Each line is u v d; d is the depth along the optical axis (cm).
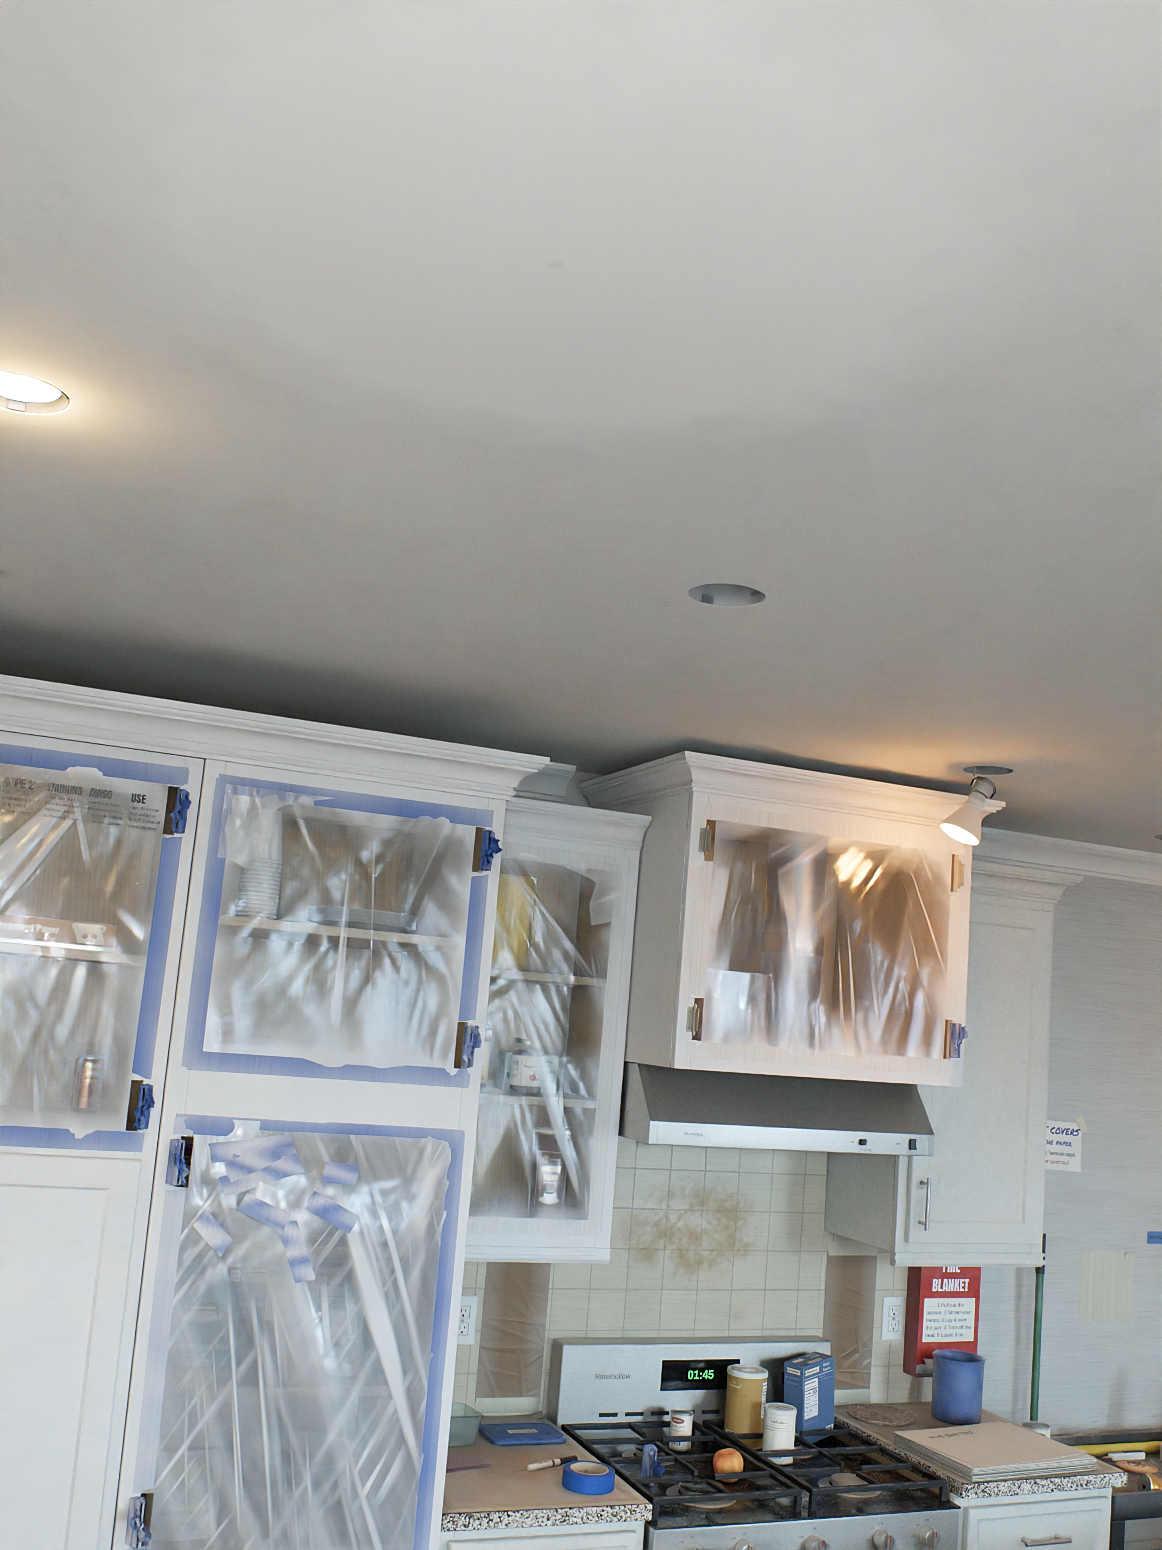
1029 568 185.3
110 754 265.4
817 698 267.7
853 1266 381.5
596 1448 335.5
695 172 104.6
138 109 102.1
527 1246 315.4
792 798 324.8
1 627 264.6
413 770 284.5
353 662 269.8
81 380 150.6
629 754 340.6
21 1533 241.2
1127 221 105.8
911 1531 307.3
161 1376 253.9
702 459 158.7
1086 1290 410.3
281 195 112.1
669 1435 348.2
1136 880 435.3
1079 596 194.8
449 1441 316.7
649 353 134.2
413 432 157.8
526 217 112.6
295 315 132.2
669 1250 362.4
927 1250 353.7
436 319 130.9
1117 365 128.4
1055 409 138.5
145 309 133.4
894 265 115.0
